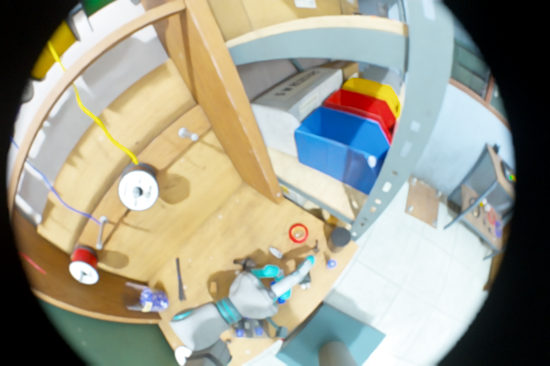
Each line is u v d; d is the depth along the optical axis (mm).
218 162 482
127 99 217
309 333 535
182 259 472
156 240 417
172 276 436
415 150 113
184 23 128
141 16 69
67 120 128
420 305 449
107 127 208
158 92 263
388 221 1002
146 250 396
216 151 459
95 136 192
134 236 349
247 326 256
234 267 415
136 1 63
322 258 362
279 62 484
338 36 95
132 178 232
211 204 536
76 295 102
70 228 172
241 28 210
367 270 854
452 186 693
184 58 209
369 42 79
